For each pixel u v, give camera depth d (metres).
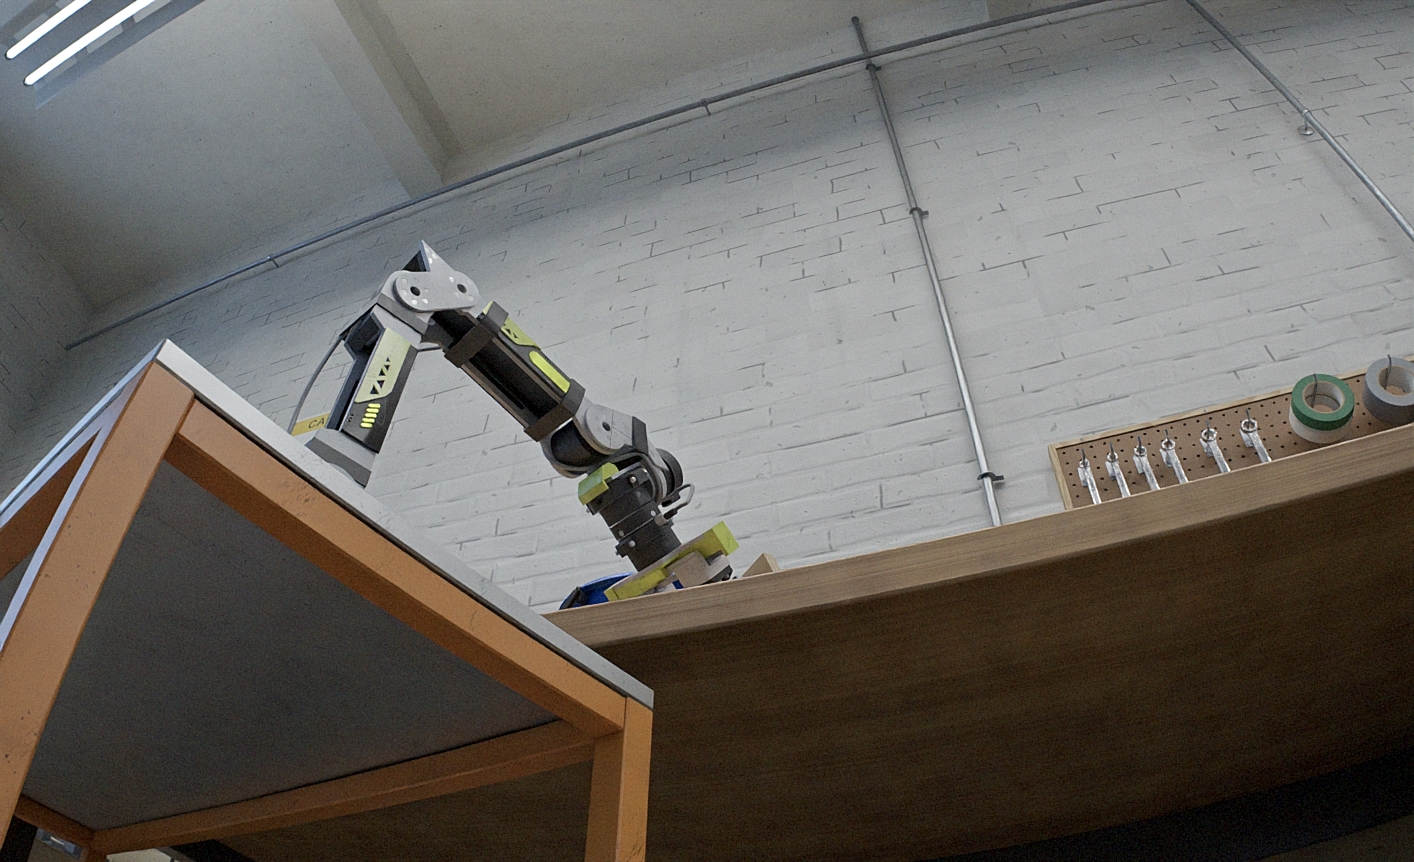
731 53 3.263
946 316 1.945
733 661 0.778
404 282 0.879
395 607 0.486
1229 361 1.625
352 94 3.069
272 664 0.597
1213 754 0.945
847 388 1.942
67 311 3.961
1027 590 0.697
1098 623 0.733
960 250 2.116
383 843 1.191
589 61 3.296
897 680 0.799
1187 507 0.653
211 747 0.718
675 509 0.965
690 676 0.798
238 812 0.798
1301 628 0.748
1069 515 0.689
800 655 0.769
